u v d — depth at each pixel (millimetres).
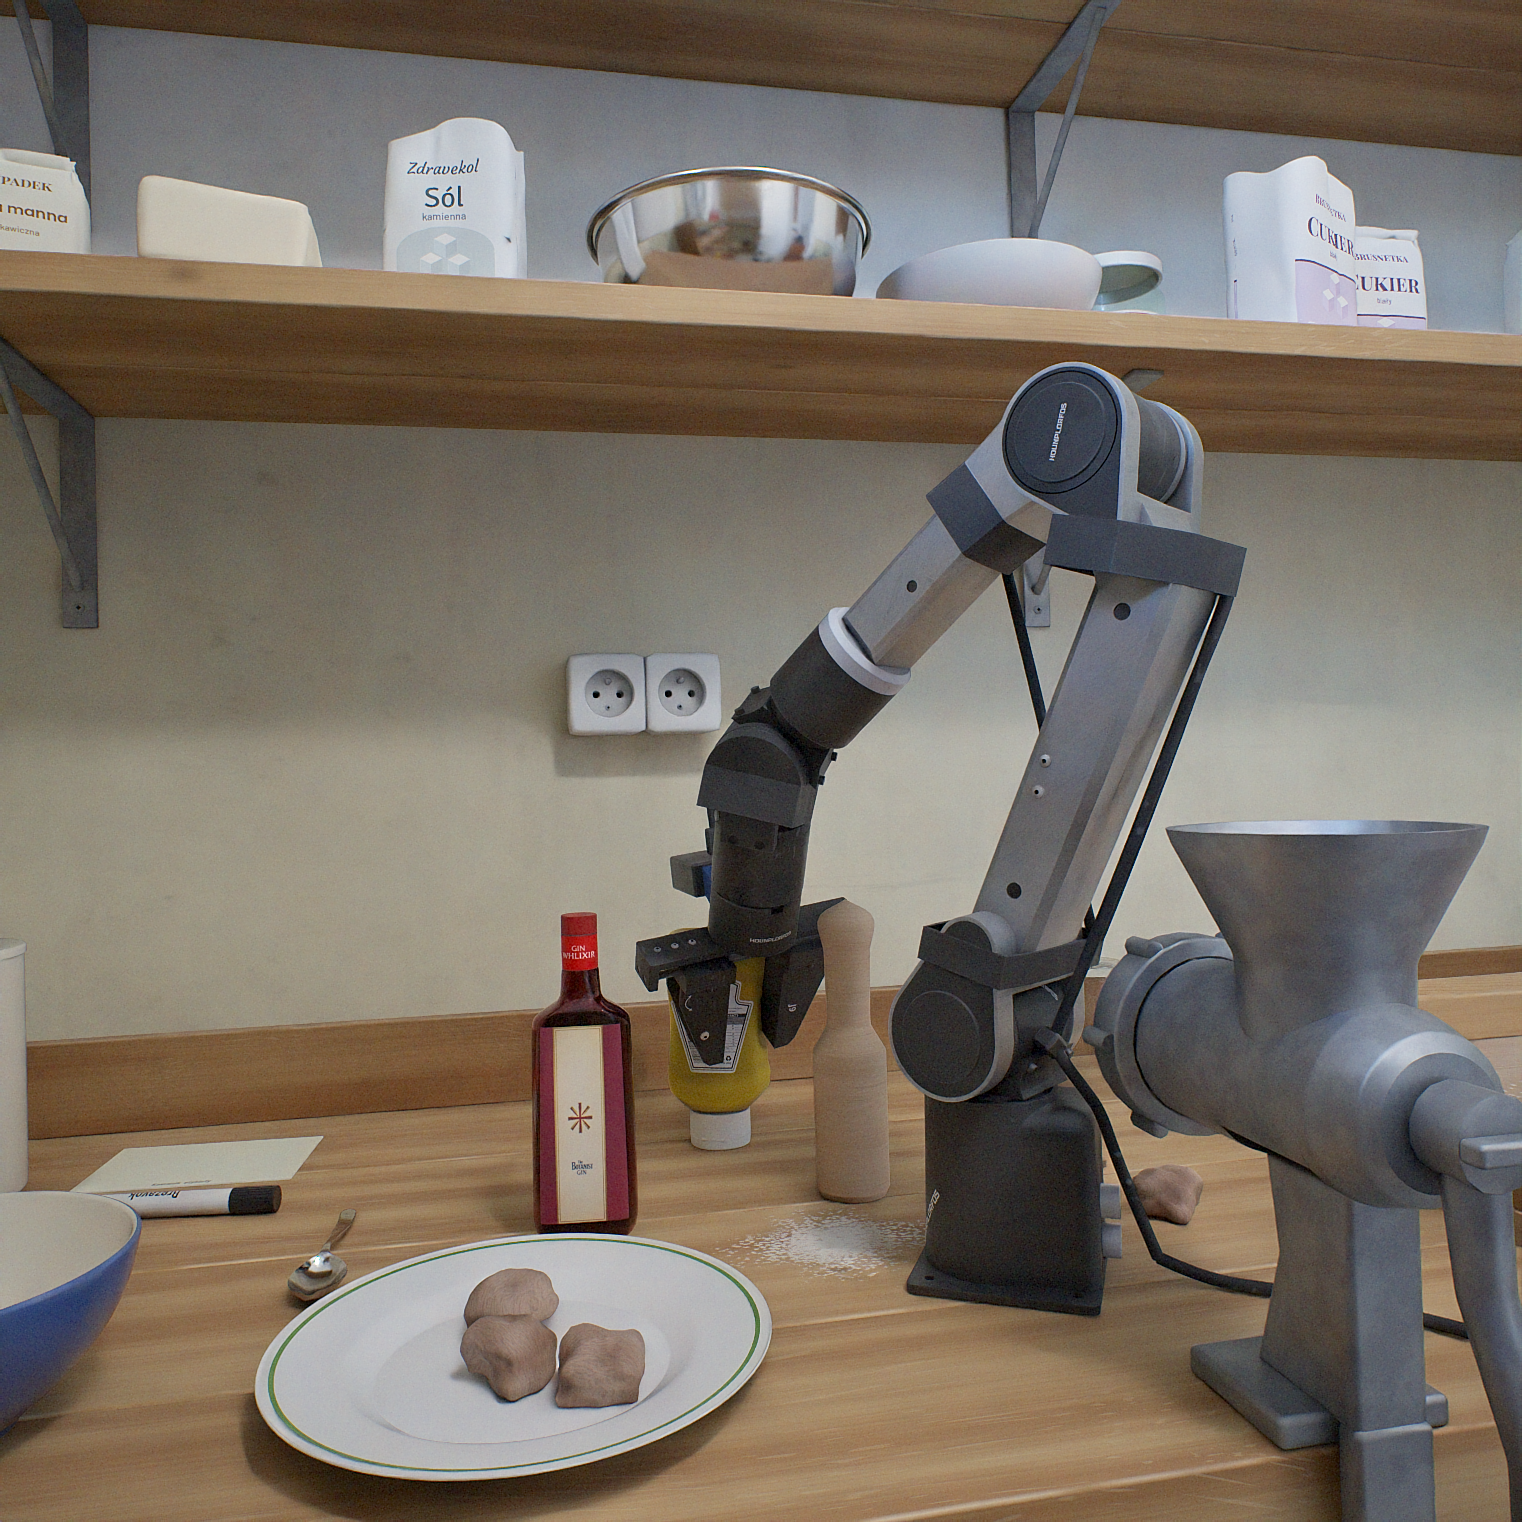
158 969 889
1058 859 543
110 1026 882
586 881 954
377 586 927
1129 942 542
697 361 802
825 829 995
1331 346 827
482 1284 521
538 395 864
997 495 561
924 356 804
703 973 725
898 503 1014
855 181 1012
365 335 740
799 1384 484
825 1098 691
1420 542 1116
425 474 936
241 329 725
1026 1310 544
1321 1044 413
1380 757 1103
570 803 953
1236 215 907
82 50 887
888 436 993
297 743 912
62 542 844
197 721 898
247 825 904
